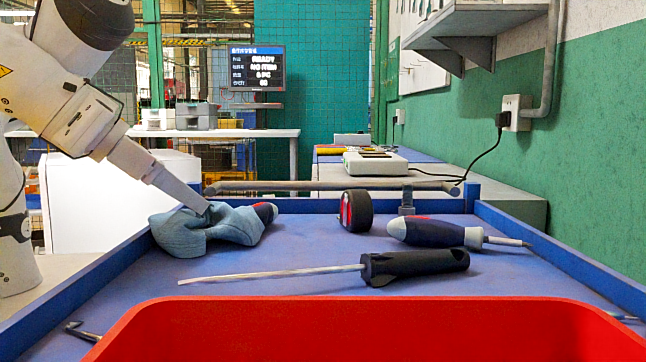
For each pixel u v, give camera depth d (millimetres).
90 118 508
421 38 1295
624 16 731
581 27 848
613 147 756
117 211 1832
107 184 1801
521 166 1091
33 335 373
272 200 859
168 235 599
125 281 512
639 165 696
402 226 639
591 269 490
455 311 314
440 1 1722
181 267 558
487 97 1307
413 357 315
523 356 315
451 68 1527
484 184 1161
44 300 392
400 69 2533
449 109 1678
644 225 686
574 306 308
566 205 896
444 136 1742
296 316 314
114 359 257
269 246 646
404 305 313
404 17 2422
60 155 2075
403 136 2557
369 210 706
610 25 765
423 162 1690
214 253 614
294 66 3185
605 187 777
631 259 714
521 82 1092
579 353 304
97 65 610
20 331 357
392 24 2932
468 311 314
